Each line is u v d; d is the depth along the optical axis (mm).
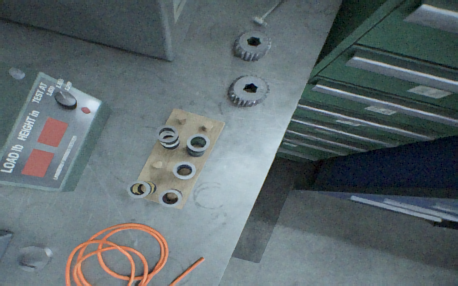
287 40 276
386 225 1120
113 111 273
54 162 226
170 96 273
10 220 268
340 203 1124
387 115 441
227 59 275
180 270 265
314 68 357
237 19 277
